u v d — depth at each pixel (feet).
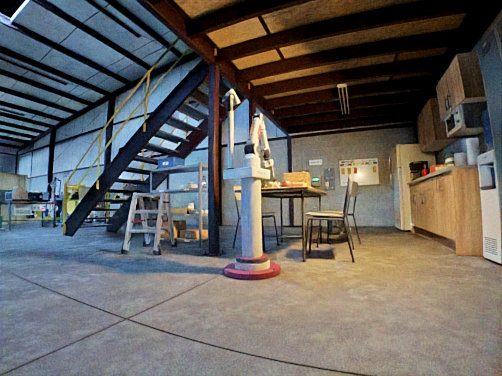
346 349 2.731
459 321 3.057
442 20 7.992
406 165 13.994
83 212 13.578
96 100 34.082
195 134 14.559
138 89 30.750
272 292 4.963
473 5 6.517
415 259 7.006
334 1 7.543
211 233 9.241
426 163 12.415
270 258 8.391
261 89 13.738
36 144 42.506
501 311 3.147
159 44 24.172
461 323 2.994
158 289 5.087
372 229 16.253
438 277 5.107
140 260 7.957
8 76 23.841
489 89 5.174
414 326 3.100
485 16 6.444
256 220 6.542
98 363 2.384
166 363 2.500
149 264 7.419
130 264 7.324
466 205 6.925
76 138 36.376
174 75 28.375
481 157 6.262
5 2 16.035
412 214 12.960
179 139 14.394
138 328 3.288
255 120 7.375
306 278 5.877
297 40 8.851
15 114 33.117
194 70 10.829
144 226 10.678
